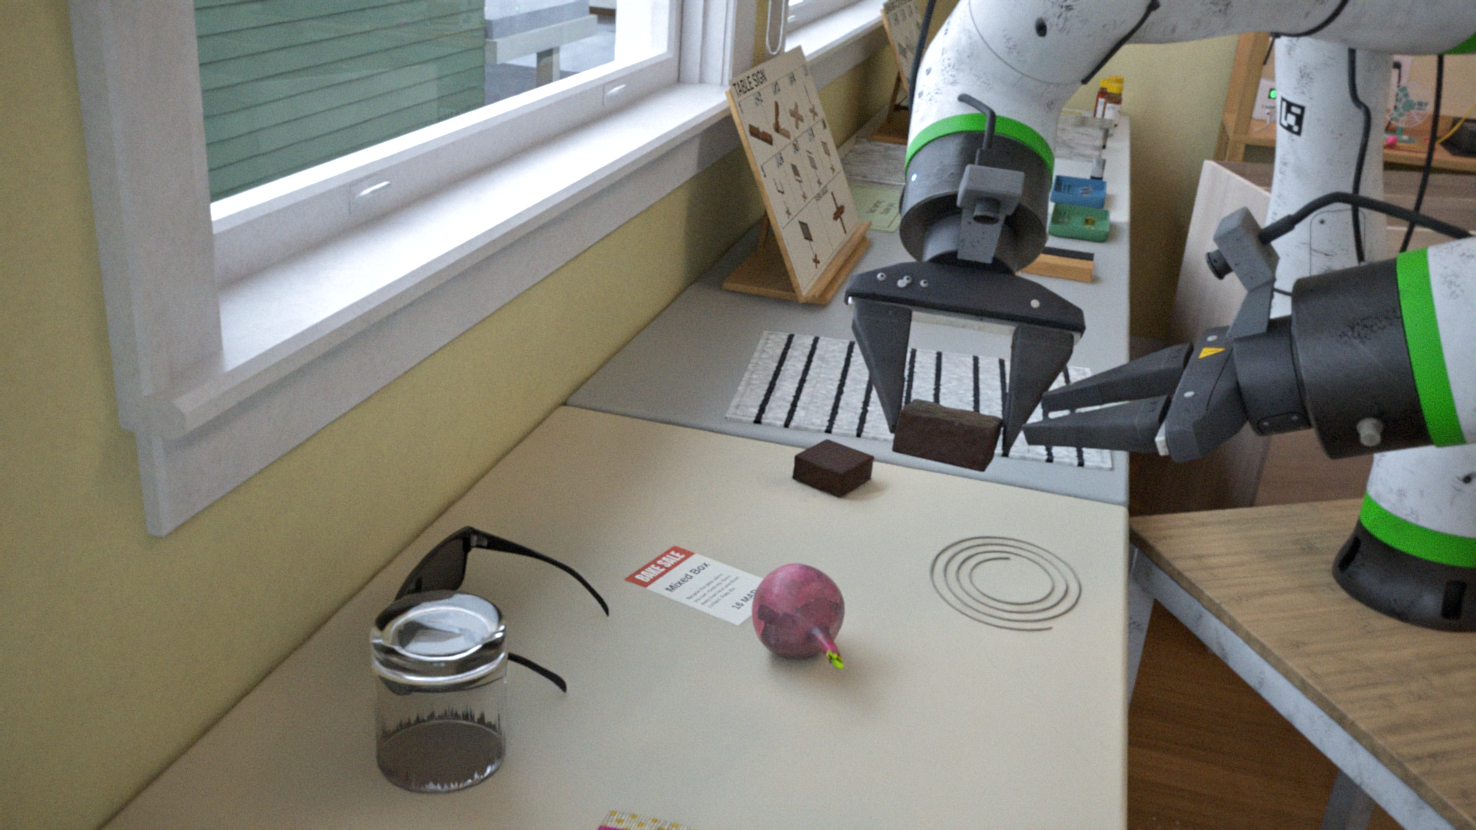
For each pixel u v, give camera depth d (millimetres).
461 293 1142
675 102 1728
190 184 774
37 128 669
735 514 1237
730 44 1855
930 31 3577
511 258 1233
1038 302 868
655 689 973
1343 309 670
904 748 931
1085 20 841
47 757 756
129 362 749
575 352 1487
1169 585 1337
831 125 2738
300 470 967
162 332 756
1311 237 1279
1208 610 1281
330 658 979
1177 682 2368
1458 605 1244
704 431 1407
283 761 869
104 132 697
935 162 893
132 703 823
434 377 1153
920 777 903
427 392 1145
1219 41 3398
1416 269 660
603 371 1543
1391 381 655
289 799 836
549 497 1241
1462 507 1204
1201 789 2094
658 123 1591
